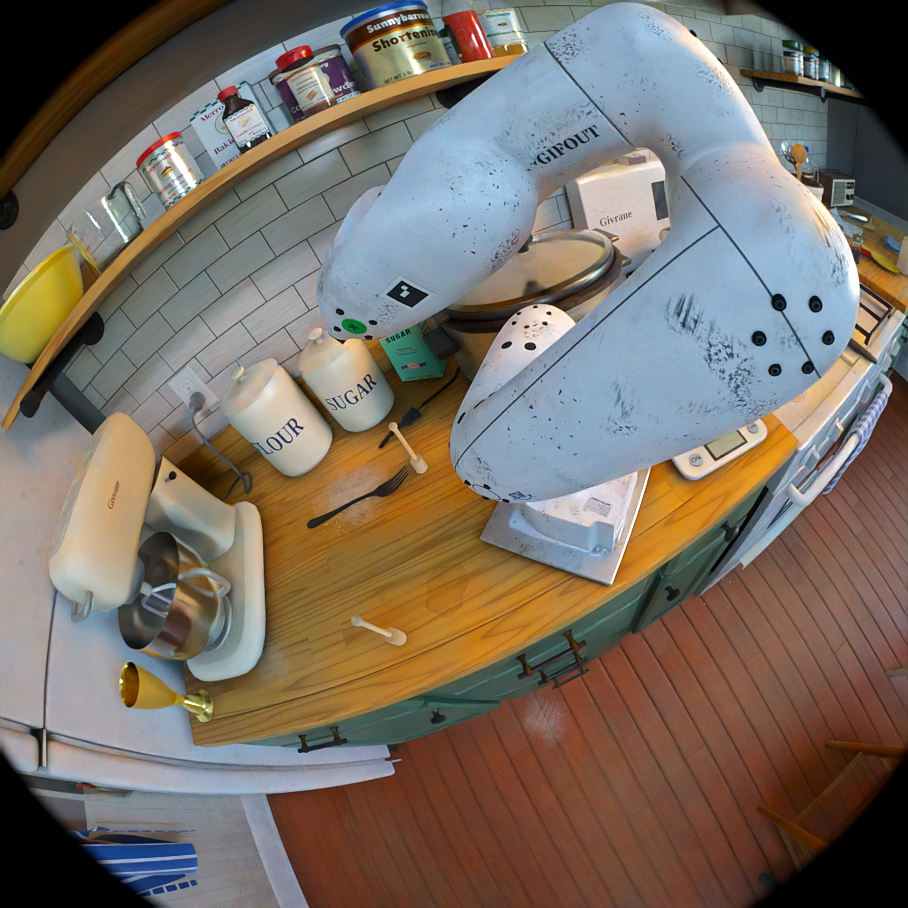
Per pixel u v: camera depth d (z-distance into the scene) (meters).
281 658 0.492
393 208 0.160
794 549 1.015
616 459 0.162
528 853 0.731
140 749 0.325
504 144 0.144
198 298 0.569
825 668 0.708
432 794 0.964
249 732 0.423
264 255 0.575
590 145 0.133
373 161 0.529
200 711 0.443
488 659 0.416
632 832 0.674
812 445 0.462
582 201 0.639
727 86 0.077
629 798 0.765
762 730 0.710
